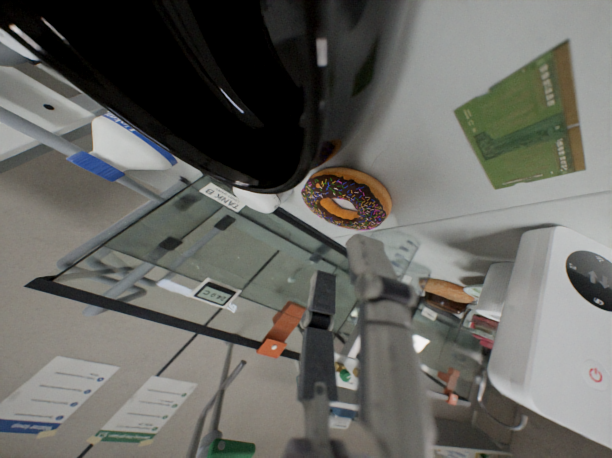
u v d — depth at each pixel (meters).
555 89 0.059
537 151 0.076
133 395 0.451
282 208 0.315
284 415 0.614
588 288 0.090
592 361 0.077
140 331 0.467
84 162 0.139
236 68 0.099
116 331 0.447
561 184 0.085
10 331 0.377
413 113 0.085
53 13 0.064
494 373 0.079
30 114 0.206
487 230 0.137
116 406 0.437
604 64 0.052
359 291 0.050
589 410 0.069
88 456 0.411
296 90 0.095
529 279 0.093
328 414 0.051
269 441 0.586
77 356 0.416
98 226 0.447
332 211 0.196
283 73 0.090
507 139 0.077
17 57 0.186
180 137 0.105
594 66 0.053
